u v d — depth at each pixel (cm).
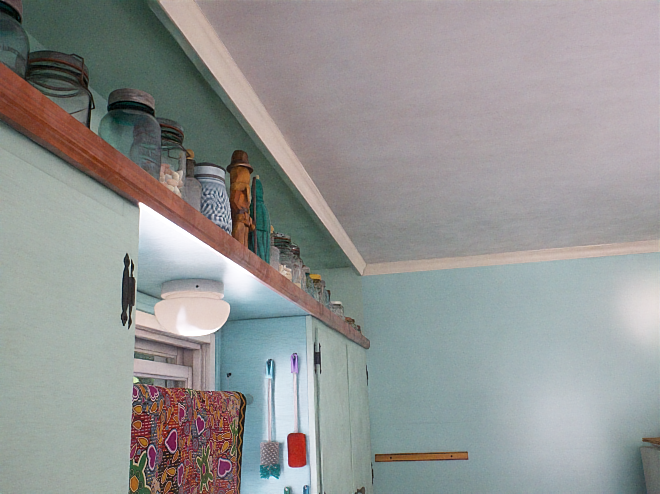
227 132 163.5
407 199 221.0
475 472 284.1
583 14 119.9
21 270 63.0
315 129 163.8
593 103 155.7
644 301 287.6
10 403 59.7
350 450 236.9
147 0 103.2
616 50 132.7
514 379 290.6
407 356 302.9
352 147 175.8
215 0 111.6
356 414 258.0
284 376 193.3
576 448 278.2
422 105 153.2
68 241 71.3
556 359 289.0
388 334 307.3
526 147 180.6
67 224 71.4
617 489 271.1
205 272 133.9
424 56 132.0
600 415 279.6
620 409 278.6
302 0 112.6
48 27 117.3
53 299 67.6
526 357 291.9
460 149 180.2
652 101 155.9
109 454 75.7
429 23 120.8
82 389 71.4
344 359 241.6
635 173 204.8
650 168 200.9
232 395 175.2
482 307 301.5
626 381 280.9
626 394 279.6
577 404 282.6
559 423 282.1
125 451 81.3
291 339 195.7
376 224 249.0
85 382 72.1
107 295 78.4
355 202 222.0
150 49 125.6
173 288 139.2
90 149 74.9
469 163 190.8
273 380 193.7
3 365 59.3
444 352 299.9
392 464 292.1
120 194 84.7
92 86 138.5
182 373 180.5
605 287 292.5
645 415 276.0
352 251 281.8
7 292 60.7
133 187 85.1
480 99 151.4
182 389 146.1
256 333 198.5
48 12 113.1
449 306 304.8
